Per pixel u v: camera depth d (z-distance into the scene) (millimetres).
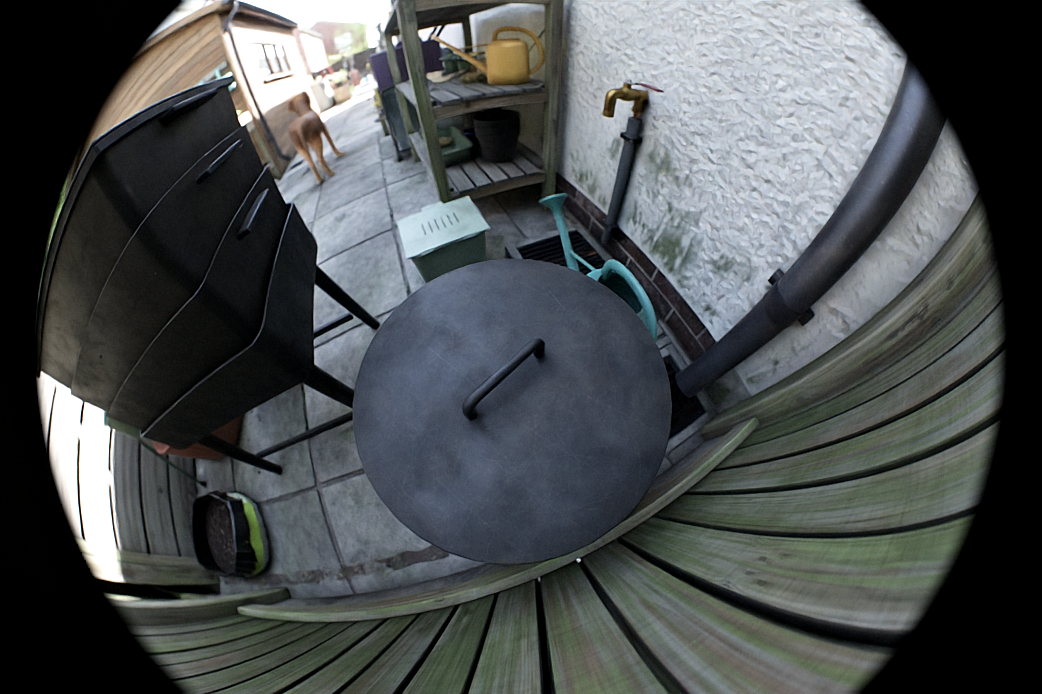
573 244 953
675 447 637
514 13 525
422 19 543
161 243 90
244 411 315
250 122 1010
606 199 780
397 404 289
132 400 122
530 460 260
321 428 547
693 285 610
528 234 992
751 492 235
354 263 968
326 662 123
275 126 1473
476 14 681
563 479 251
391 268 938
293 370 318
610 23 331
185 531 327
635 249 786
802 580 65
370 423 281
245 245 238
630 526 366
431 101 549
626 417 277
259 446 627
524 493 246
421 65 420
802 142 197
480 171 883
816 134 164
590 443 266
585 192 863
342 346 792
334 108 3329
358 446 270
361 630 234
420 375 304
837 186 179
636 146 552
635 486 246
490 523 233
